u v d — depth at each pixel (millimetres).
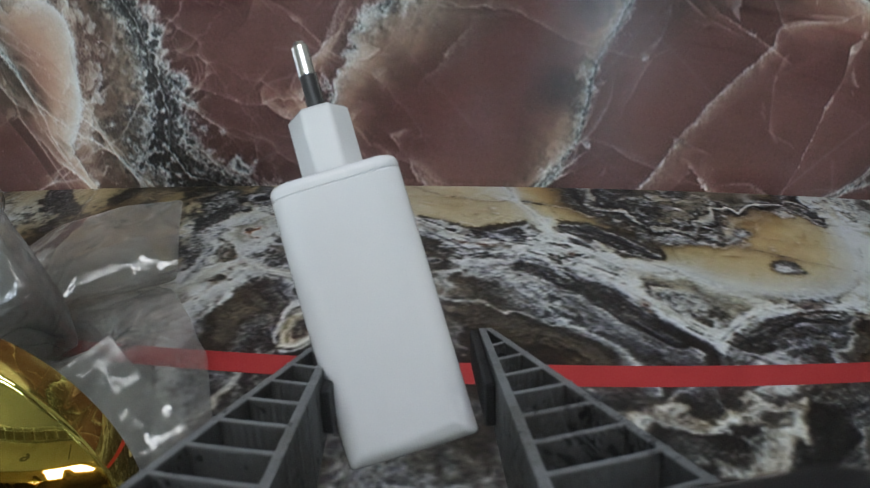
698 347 285
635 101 419
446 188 464
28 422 143
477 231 400
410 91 436
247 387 275
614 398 258
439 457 235
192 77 450
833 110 398
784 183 430
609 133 432
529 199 440
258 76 444
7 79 466
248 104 455
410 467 231
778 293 320
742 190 438
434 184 468
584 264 358
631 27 395
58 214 463
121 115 471
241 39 432
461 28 411
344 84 440
